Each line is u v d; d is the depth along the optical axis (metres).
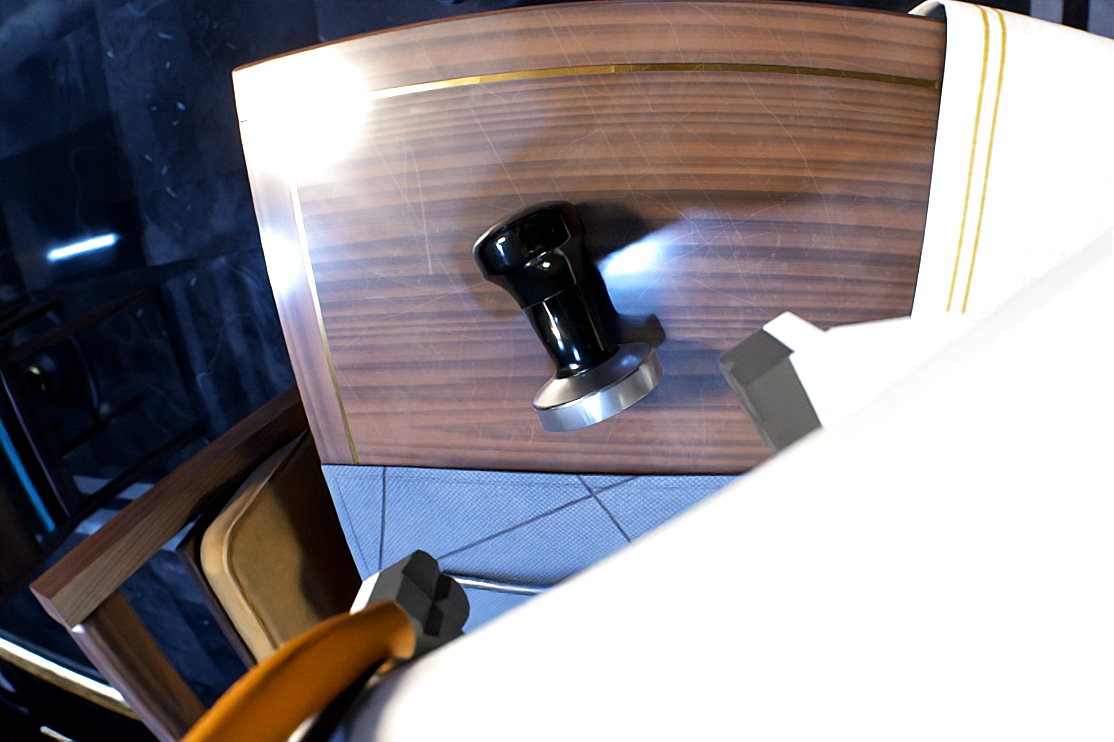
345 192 0.234
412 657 0.093
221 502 0.369
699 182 0.218
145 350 1.182
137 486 1.438
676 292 0.243
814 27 0.181
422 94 0.210
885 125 0.196
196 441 1.306
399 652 0.059
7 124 0.895
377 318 0.264
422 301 0.257
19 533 0.744
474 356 0.269
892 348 0.059
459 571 0.341
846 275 0.229
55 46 0.804
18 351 0.769
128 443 1.352
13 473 0.804
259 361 1.159
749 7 0.181
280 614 0.378
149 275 1.077
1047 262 0.209
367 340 0.271
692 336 0.252
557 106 0.209
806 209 0.218
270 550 0.375
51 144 0.923
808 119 0.200
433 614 0.096
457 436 0.293
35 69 0.828
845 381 0.069
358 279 0.255
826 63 0.187
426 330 0.265
